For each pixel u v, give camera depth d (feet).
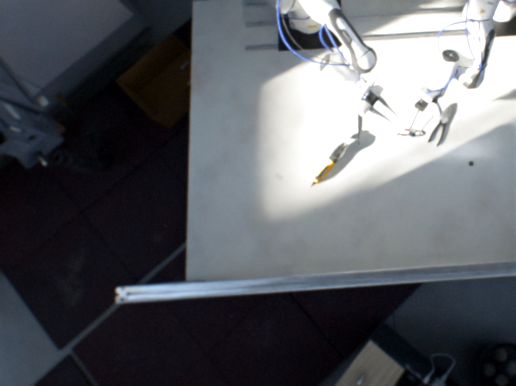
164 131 11.007
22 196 10.726
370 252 8.246
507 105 8.746
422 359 9.442
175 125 11.034
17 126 6.886
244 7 9.135
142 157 10.890
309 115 8.720
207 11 9.121
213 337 10.138
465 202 8.407
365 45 6.896
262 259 8.228
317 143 8.619
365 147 8.602
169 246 10.505
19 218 10.632
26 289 10.337
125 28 9.957
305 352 10.075
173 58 11.295
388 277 6.281
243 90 8.815
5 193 10.740
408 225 8.333
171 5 11.684
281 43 8.899
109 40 9.883
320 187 8.465
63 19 8.888
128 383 9.967
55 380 9.982
